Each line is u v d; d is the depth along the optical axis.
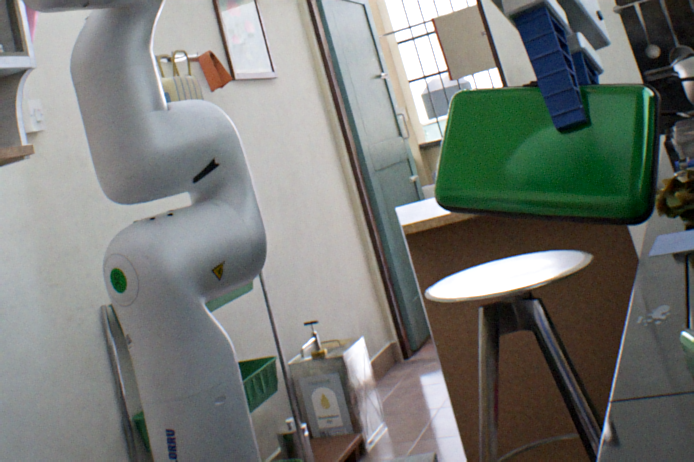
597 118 0.391
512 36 3.987
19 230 2.256
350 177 4.294
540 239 2.296
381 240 4.332
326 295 3.713
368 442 3.058
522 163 0.402
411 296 4.411
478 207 0.410
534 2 0.409
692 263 1.279
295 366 3.165
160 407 0.743
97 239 2.516
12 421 2.045
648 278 1.253
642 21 3.684
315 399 3.122
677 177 1.613
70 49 2.684
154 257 0.754
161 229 0.777
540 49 0.407
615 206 0.366
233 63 3.579
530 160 0.400
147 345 0.751
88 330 2.365
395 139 4.985
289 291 3.435
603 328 2.242
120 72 0.808
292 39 4.267
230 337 2.965
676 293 1.133
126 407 2.361
